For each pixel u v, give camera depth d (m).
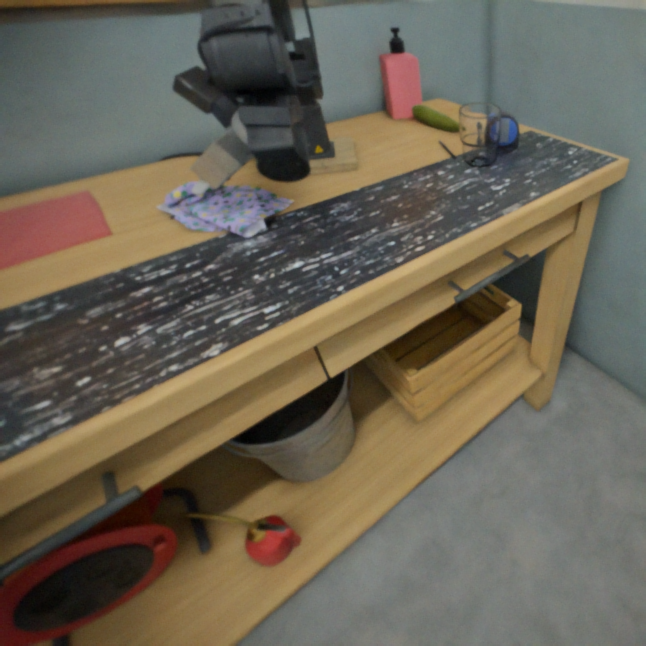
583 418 1.287
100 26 0.607
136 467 0.389
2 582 0.933
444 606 0.908
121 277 0.456
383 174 0.685
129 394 0.333
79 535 0.622
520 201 0.608
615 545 1.006
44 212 0.573
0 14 0.539
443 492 1.104
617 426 1.266
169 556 0.731
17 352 0.367
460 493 1.102
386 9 0.887
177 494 0.865
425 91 1.064
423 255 0.496
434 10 0.967
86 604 0.645
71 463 0.309
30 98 0.594
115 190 0.631
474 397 1.093
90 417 0.316
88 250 0.500
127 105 0.672
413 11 0.932
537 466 1.163
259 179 0.666
